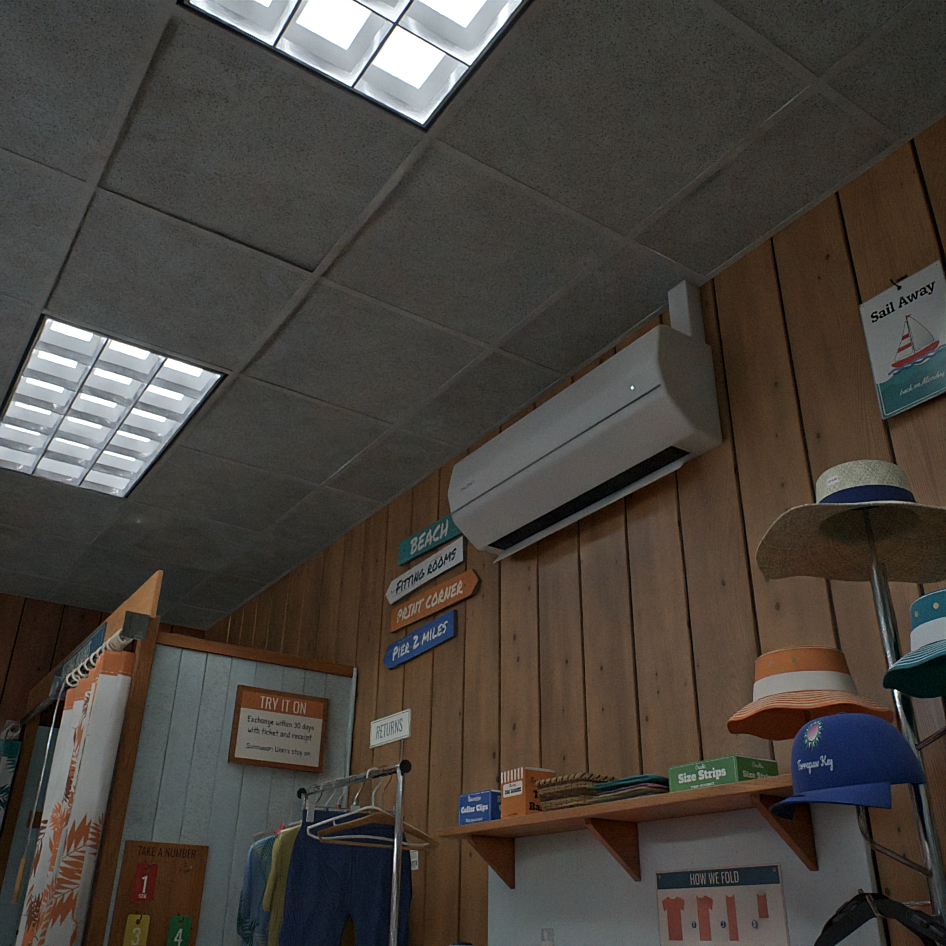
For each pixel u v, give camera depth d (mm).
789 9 1856
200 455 3600
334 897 2742
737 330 2452
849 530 1715
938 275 1952
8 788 4531
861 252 2173
